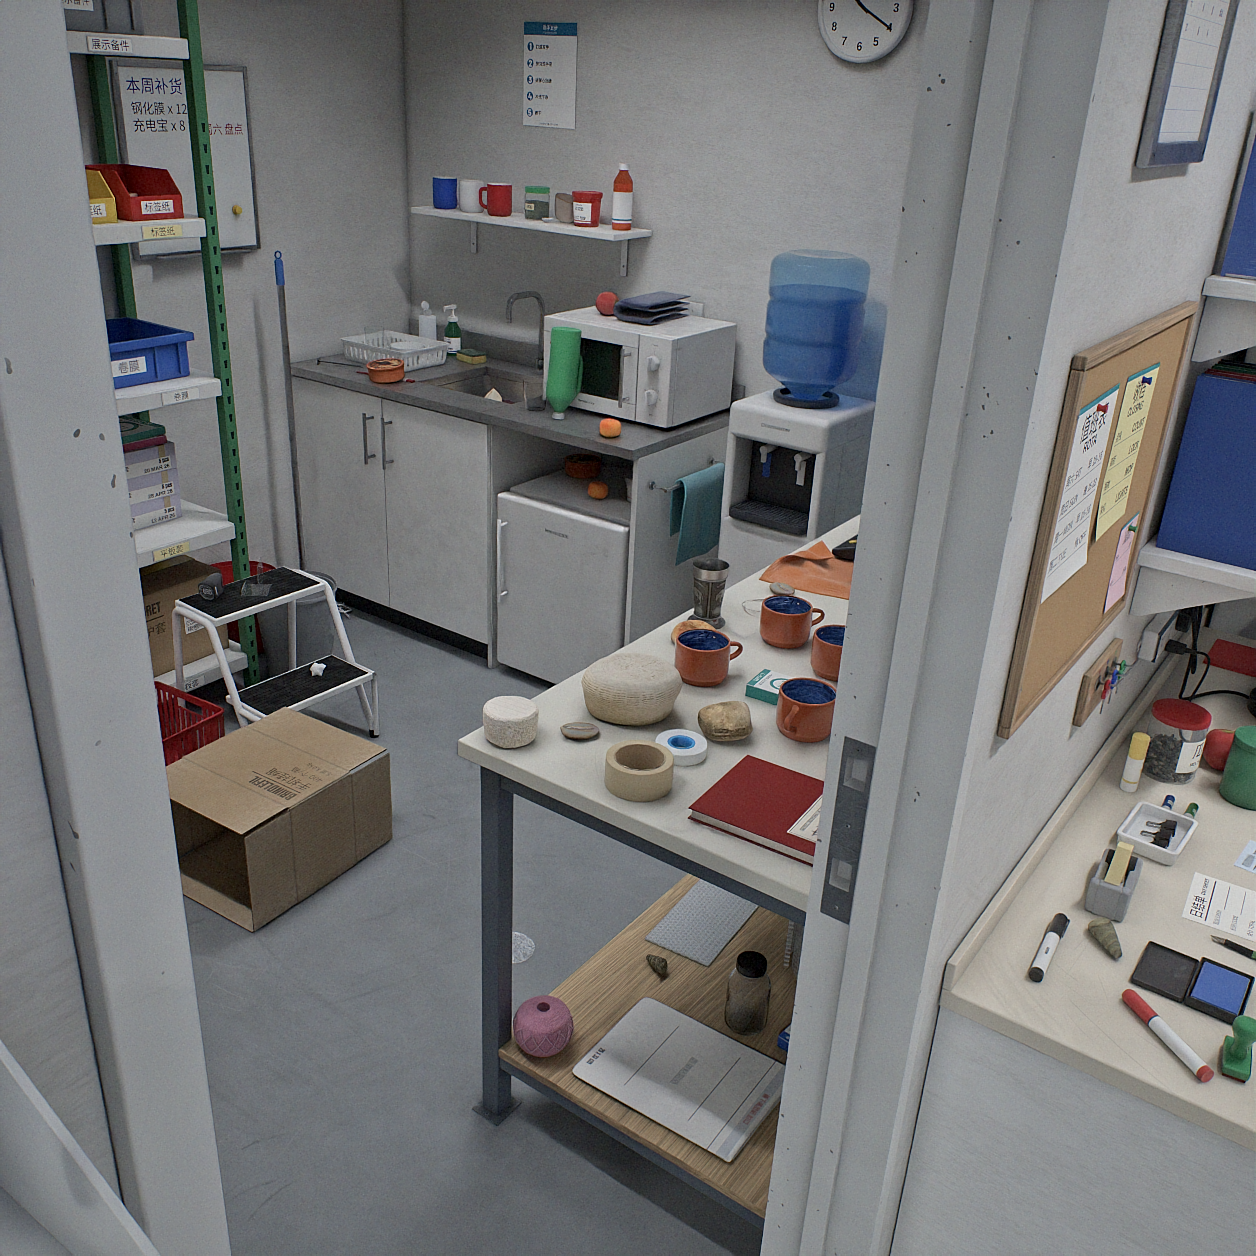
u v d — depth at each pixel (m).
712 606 2.337
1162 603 1.751
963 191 1.009
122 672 0.351
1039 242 0.986
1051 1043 1.371
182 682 3.321
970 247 1.008
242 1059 2.330
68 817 0.354
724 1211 2.067
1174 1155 1.334
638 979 2.346
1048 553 1.215
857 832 1.285
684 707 2.051
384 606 4.193
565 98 3.718
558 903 2.816
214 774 2.764
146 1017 0.396
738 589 2.544
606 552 3.443
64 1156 0.316
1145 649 1.941
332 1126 2.193
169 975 0.399
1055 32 0.930
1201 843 1.746
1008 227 0.997
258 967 2.569
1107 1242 1.425
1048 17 0.930
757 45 3.307
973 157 0.984
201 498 3.871
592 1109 2.053
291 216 3.852
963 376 1.047
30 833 0.354
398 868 2.910
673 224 3.640
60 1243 0.342
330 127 3.879
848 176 3.274
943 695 1.172
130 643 0.350
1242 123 1.474
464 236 4.135
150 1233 0.427
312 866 2.771
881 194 3.237
